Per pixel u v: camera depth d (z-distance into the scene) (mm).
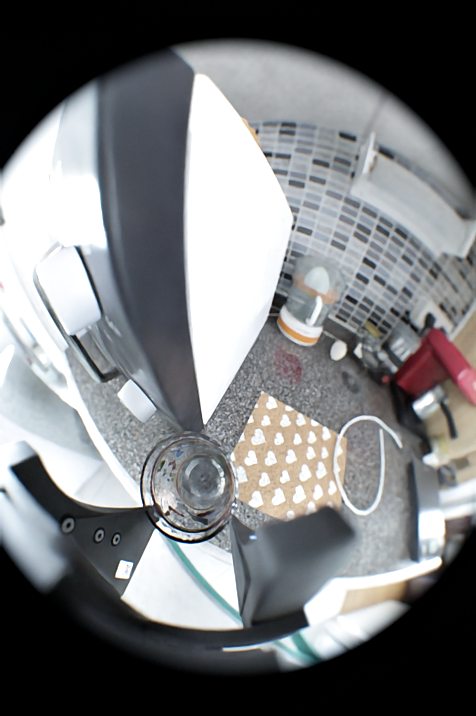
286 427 204
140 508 57
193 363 86
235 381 255
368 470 149
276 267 226
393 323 279
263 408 222
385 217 148
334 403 245
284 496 136
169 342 57
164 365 59
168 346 57
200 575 78
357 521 96
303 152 153
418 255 134
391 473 134
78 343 93
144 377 67
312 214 258
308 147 137
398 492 103
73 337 86
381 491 117
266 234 110
